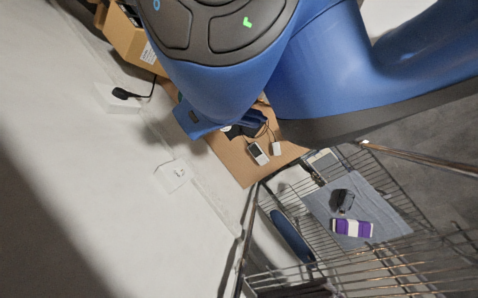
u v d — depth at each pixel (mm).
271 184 766
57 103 265
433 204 997
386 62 420
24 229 158
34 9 363
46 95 259
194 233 315
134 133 360
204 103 77
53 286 150
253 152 529
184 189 372
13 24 295
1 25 276
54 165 209
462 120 847
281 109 120
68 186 207
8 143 188
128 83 438
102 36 530
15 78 239
